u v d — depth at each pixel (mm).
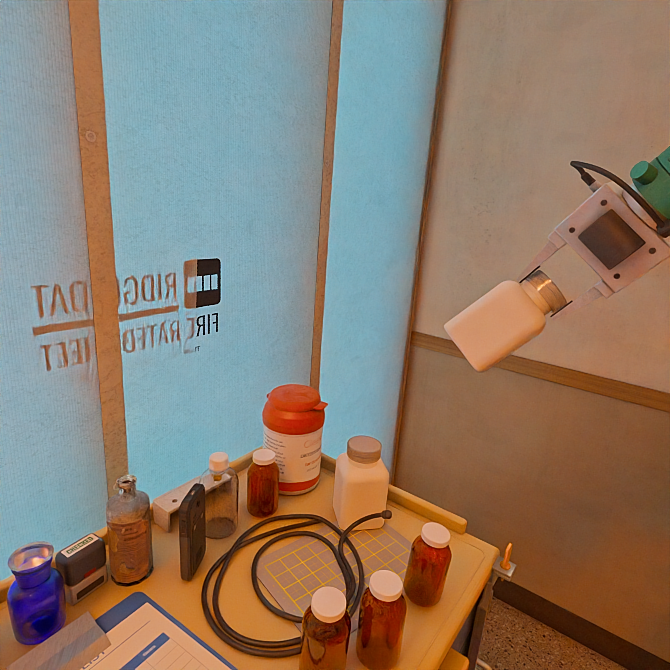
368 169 1298
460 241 1583
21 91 616
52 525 787
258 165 975
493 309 595
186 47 788
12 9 590
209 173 882
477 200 1523
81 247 723
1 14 582
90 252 733
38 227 669
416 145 1480
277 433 822
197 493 642
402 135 1401
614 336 1360
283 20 942
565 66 1307
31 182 649
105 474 846
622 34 1218
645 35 1191
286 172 1044
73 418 774
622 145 1263
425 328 1725
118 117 724
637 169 461
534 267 585
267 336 1117
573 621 1590
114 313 788
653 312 1292
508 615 1682
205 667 533
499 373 1586
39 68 627
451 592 668
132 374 845
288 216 1081
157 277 842
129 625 577
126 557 623
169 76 776
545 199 1401
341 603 503
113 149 728
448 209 1587
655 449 1350
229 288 987
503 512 1674
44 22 620
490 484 1684
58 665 514
